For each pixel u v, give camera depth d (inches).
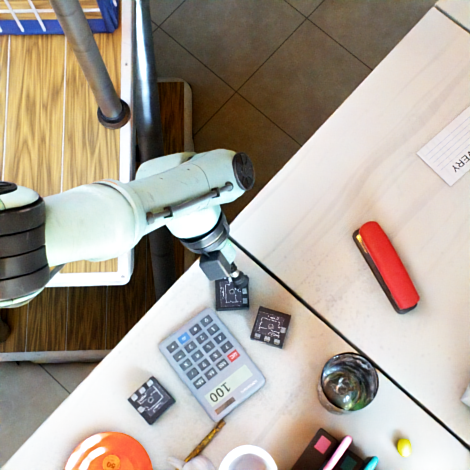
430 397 49.79
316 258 52.07
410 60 55.28
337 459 45.96
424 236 52.26
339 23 95.11
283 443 49.32
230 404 49.18
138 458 48.86
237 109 92.80
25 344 81.13
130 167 51.09
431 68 55.10
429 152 53.54
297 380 50.21
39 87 52.11
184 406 49.99
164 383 50.36
